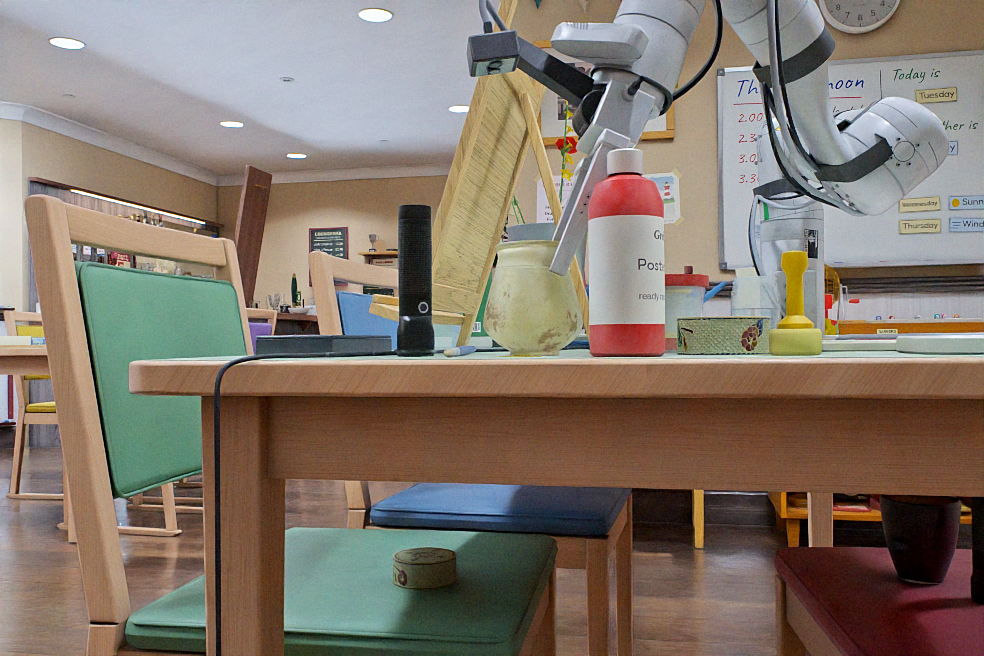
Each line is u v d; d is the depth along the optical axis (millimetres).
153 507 3776
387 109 6353
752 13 767
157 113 6404
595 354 642
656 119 3480
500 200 1139
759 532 3260
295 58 5191
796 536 2971
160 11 4435
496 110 987
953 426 612
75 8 4385
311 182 8666
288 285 8710
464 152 904
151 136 7114
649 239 628
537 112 1162
